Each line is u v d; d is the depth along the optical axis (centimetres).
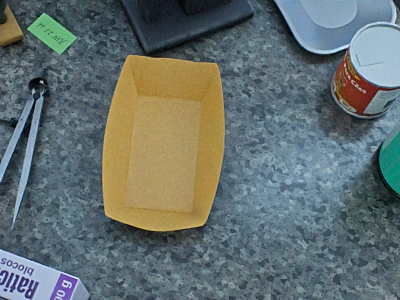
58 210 68.9
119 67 74.9
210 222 69.3
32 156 69.2
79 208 69.1
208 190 67.6
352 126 73.8
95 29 76.4
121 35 76.3
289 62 76.2
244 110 73.9
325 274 68.0
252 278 67.5
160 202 69.7
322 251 68.8
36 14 76.7
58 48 75.3
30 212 68.7
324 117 74.0
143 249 68.0
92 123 72.4
